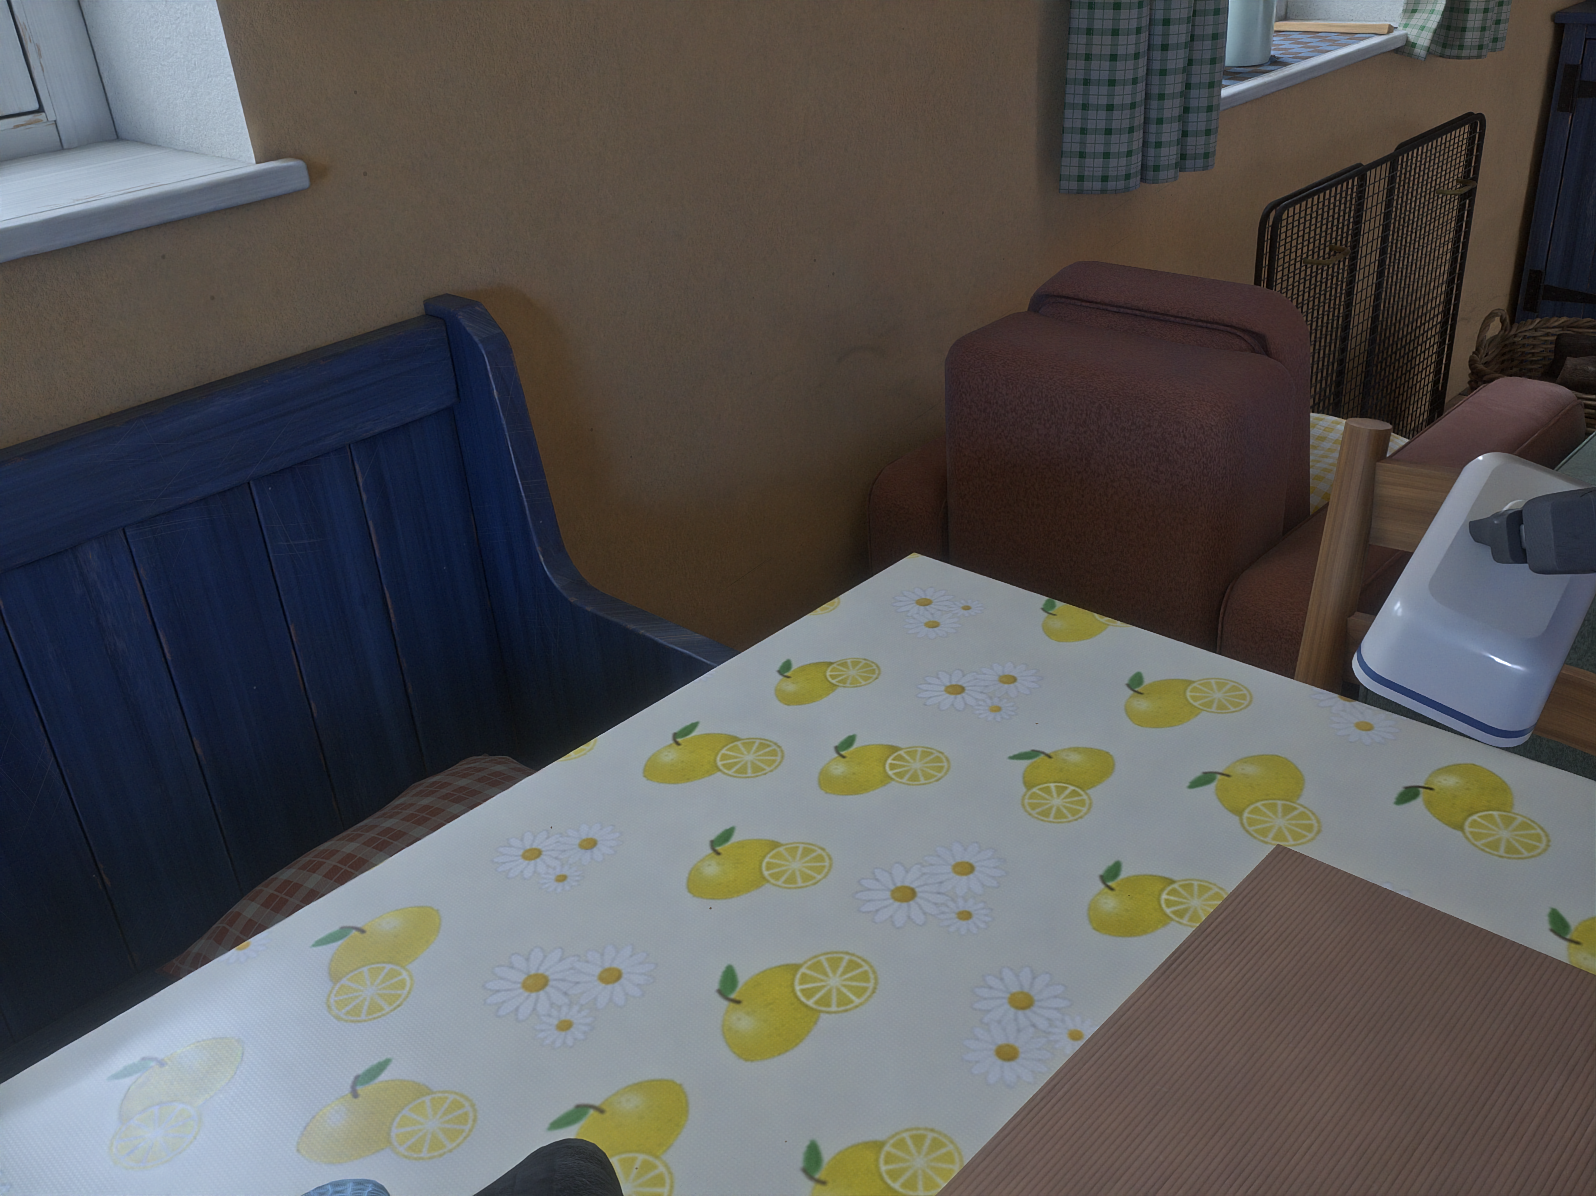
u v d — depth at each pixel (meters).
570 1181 0.585
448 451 1.334
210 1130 0.686
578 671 1.357
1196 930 0.752
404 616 1.350
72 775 1.159
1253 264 2.436
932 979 0.739
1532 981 0.703
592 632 1.312
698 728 0.960
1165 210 2.180
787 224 1.605
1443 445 1.658
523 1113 0.681
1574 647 1.191
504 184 1.325
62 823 1.165
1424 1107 0.642
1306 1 2.751
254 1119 0.690
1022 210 1.917
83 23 1.261
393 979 0.768
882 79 1.650
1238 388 1.387
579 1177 0.590
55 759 1.147
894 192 1.720
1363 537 1.065
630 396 1.508
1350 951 0.730
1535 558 0.572
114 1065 0.727
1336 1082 0.658
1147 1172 0.623
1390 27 2.527
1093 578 1.542
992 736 0.927
